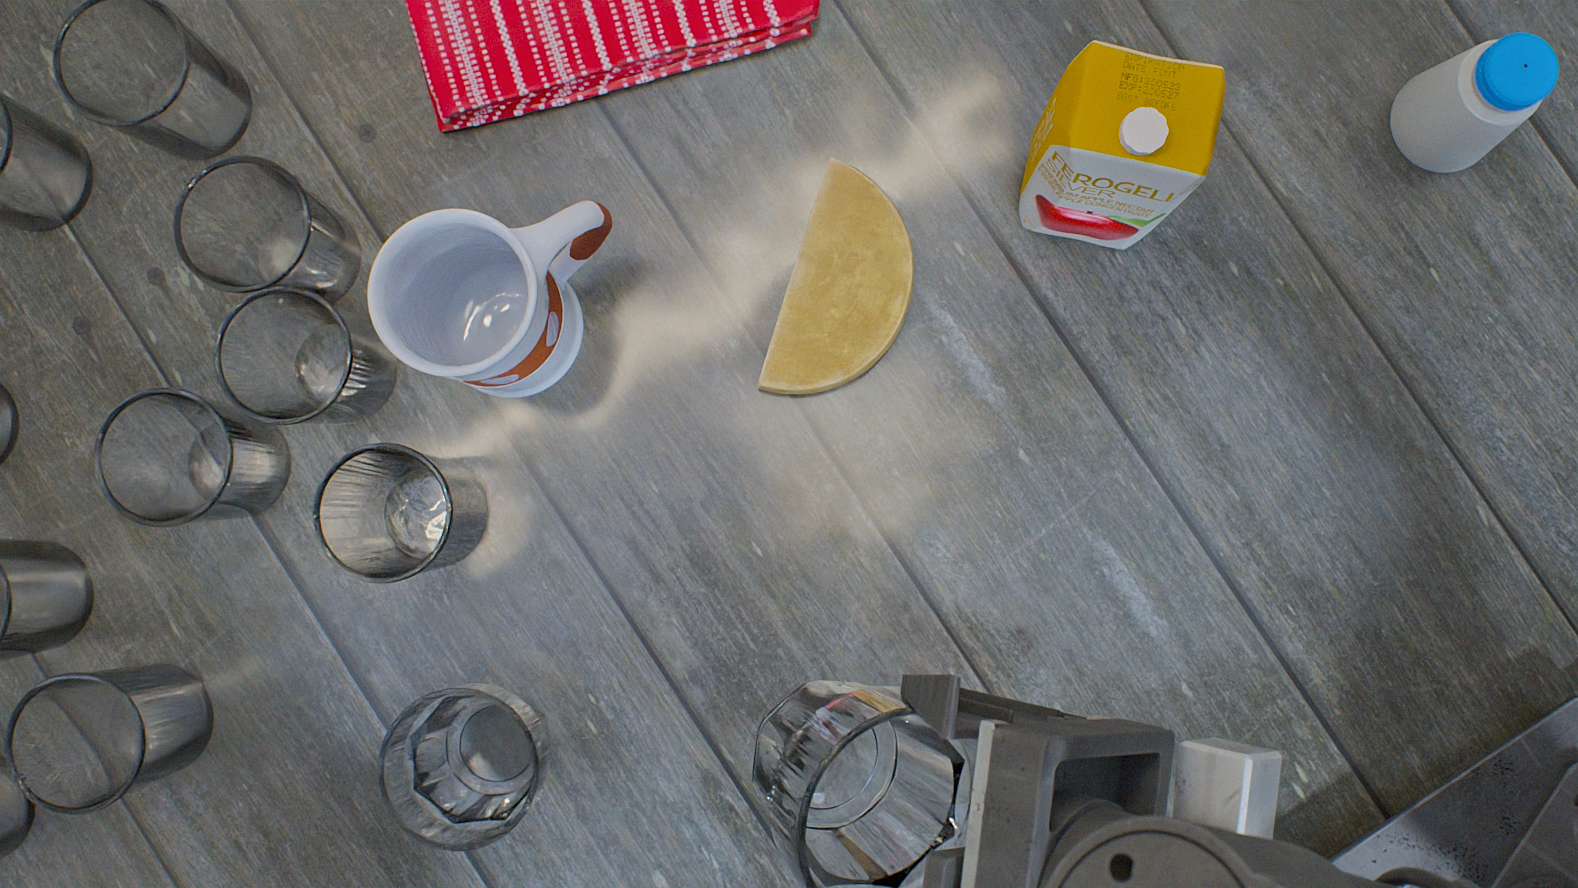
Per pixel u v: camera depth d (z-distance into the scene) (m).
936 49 0.903
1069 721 0.465
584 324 0.896
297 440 0.895
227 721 0.886
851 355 0.867
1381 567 0.883
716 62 0.904
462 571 0.889
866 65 0.903
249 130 0.905
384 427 0.894
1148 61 0.709
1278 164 0.897
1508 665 0.879
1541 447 0.886
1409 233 0.894
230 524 0.892
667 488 0.890
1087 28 0.903
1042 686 0.881
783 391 0.872
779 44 0.904
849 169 0.870
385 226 0.901
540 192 0.901
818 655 0.884
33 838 0.883
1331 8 0.902
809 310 0.866
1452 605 0.881
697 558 0.888
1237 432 0.888
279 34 0.908
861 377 0.893
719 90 0.903
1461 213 0.894
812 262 0.867
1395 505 0.885
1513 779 0.839
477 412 0.894
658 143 0.902
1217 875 0.325
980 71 0.902
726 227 0.899
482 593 0.888
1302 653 0.880
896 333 0.873
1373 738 0.877
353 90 0.906
